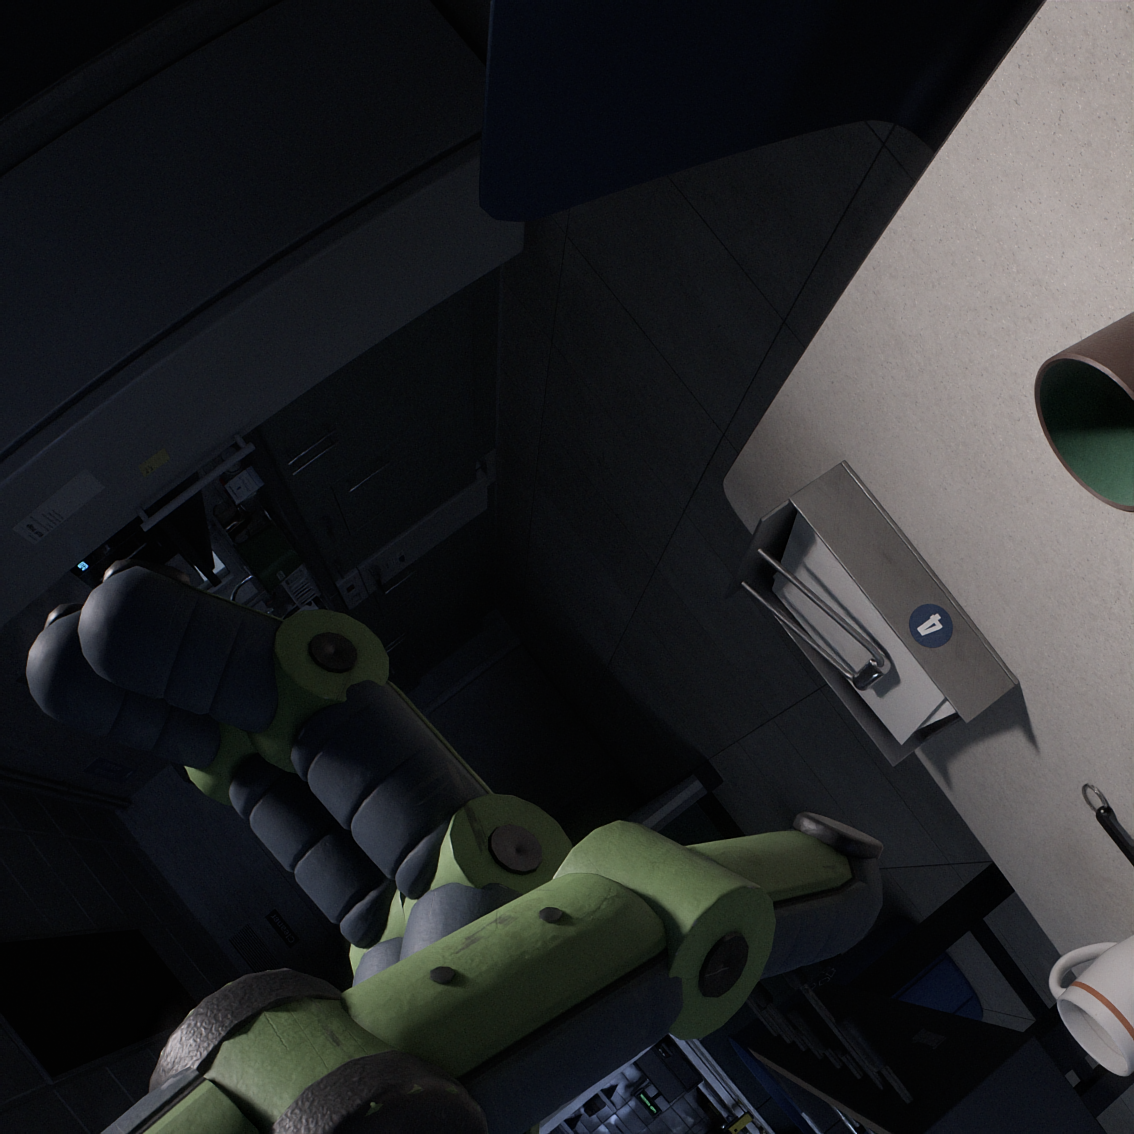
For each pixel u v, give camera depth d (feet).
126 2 6.179
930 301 2.009
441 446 13.546
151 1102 0.283
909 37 2.621
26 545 7.879
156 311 7.154
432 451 13.484
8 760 16.529
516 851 0.452
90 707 0.444
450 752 0.461
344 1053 0.299
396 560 16.207
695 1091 27.040
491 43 1.952
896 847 13.747
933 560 2.713
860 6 2.394
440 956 0.343
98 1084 13.410
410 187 7.578
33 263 6.856
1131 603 2.204
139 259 7.080
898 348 2.198
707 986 0.397
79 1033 13.737
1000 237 1.743
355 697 0.442
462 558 18.832
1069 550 2.244
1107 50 1.309
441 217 8.136
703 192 7.047
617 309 9.406
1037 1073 6.541
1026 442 2.102
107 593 0.402
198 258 7.202
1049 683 2.684
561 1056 0.348
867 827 14.130
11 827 16.383
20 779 17.048
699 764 19.253
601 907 0.371
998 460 2.215
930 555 2.707
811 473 2.888
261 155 7.251
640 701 19.619
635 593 15.250
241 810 0.491
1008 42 2.572
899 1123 6.703
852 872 0.469
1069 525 2.185
